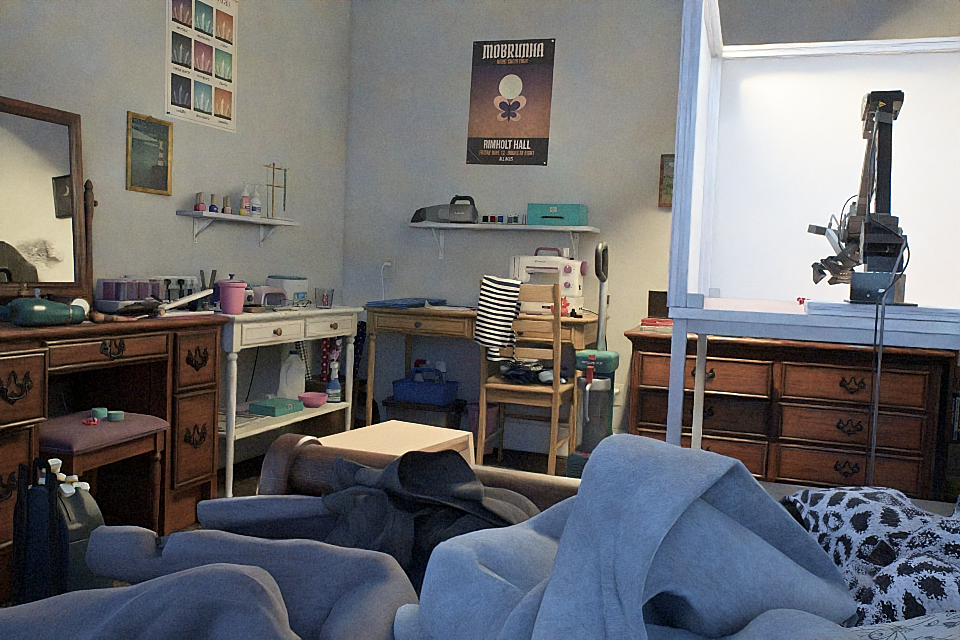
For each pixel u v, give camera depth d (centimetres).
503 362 438.5
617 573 44.8
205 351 285.6
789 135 296.0
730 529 53.3
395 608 63.0
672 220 195.9
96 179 297.5
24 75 266.9
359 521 81.3
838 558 89.7
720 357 353.8
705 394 356.6
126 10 306.1
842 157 290.7
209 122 353.8
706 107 291.3
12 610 61.7
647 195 408.6
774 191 298.4
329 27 441.3
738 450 351.7
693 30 193.4
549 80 423.5
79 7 285.8
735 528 53.8
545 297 353.3
